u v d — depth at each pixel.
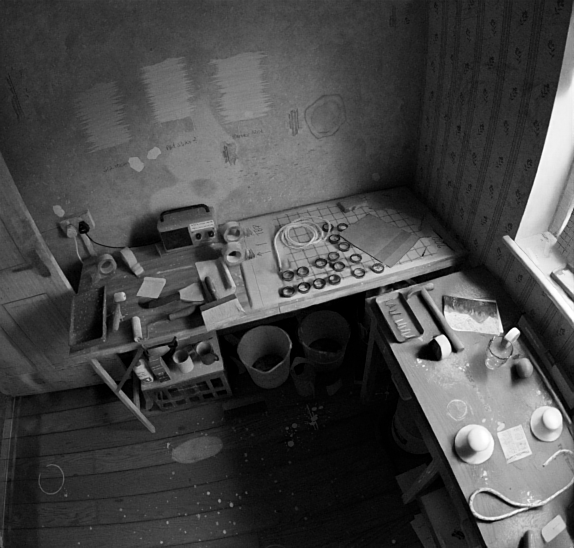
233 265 1.533
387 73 1.458
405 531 1.395
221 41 1.210
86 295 1.423
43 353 1.761
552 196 1.127
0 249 1.285
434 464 1.087
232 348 2.200
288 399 1.945
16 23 0.900
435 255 1.492
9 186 1.130
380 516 1.465
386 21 1.293
